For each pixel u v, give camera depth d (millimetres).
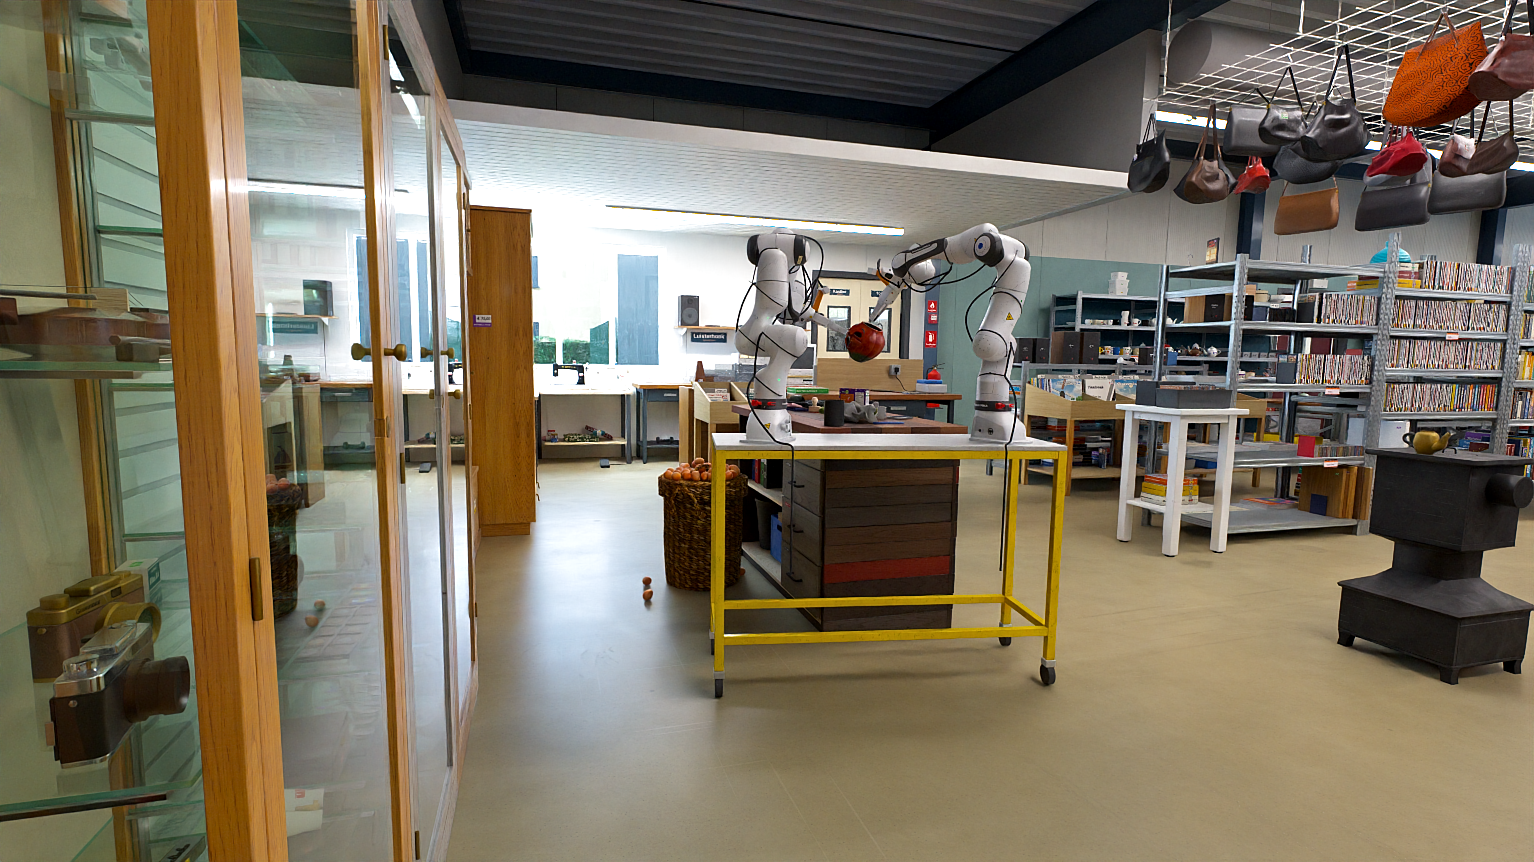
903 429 2926
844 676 2624
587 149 4929
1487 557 4434
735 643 2429
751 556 3935
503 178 5771
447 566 1758
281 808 635
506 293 4401
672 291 8206
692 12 6490
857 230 7468
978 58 7345
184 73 506
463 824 1765
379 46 1098
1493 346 5173
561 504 5555
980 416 2598
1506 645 2701
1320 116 3826
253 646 581
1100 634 3071
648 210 6832
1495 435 5252
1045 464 7086
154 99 503
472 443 4438
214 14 534
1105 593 3620
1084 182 5586
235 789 565
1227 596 3604
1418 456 2738
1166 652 2890
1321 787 1980
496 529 4542
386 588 1108
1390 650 2948
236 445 556
